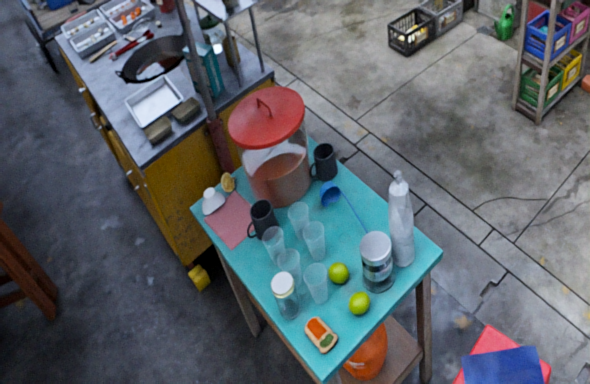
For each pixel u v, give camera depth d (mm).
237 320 2375
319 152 1847
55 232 2686
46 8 3595
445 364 2274
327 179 1843
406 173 2977
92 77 2183
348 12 4140
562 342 2346
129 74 2210
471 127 3235
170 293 2453
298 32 3954
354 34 3915
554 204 2857
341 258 1646
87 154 3108
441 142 3143
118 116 1984
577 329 2404
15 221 2736
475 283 2533
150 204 2115
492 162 3046
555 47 2964
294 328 1490
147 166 1819
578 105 3415
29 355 2200
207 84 1991
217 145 2016
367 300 1497
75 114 3391
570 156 3100
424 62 3672
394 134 3182
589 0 3690
